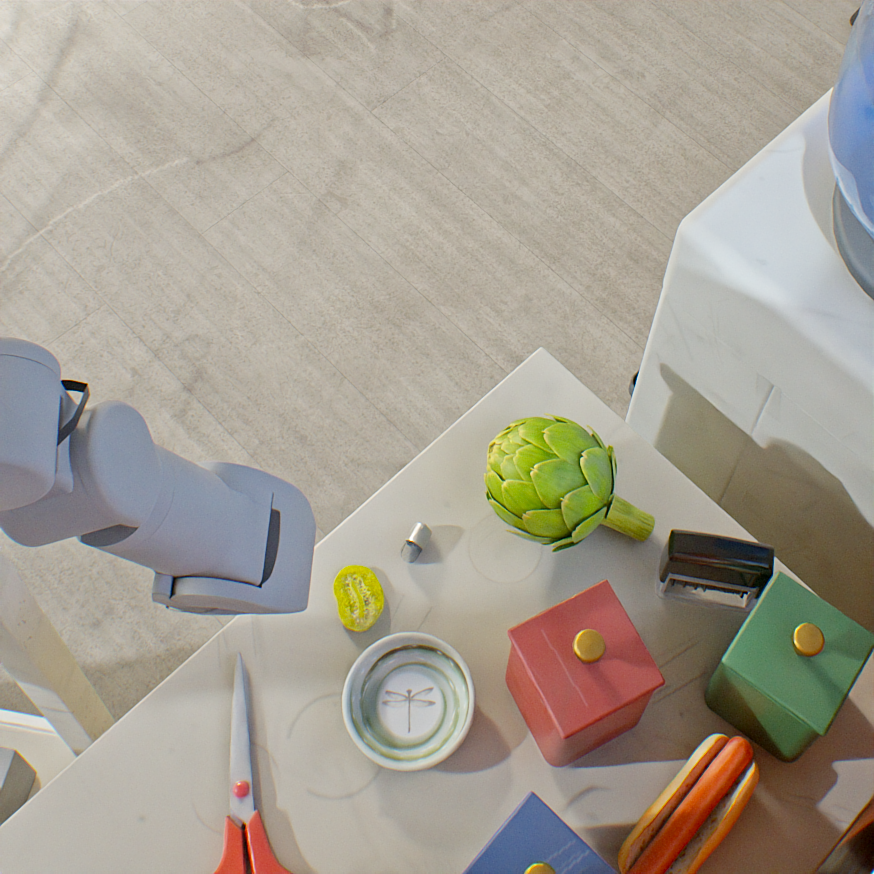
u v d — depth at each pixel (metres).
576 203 2.288
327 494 1.986
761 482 1.271
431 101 2.392
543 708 0.949
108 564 1.914
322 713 1.028
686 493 1.138
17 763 1.486
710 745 0.998
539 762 1.016
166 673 1.837
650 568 1.101
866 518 1.170
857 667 0.962
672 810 0.983
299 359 2.103
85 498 0.728
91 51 2.417
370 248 2.220
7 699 1.810
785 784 1.017
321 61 2.430
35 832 0.975
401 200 2.274
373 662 1.035
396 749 1.006
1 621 1.160
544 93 2.414
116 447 0.741
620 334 2.155
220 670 1.042
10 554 1.916
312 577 1.084
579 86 2.427
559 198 2.292
